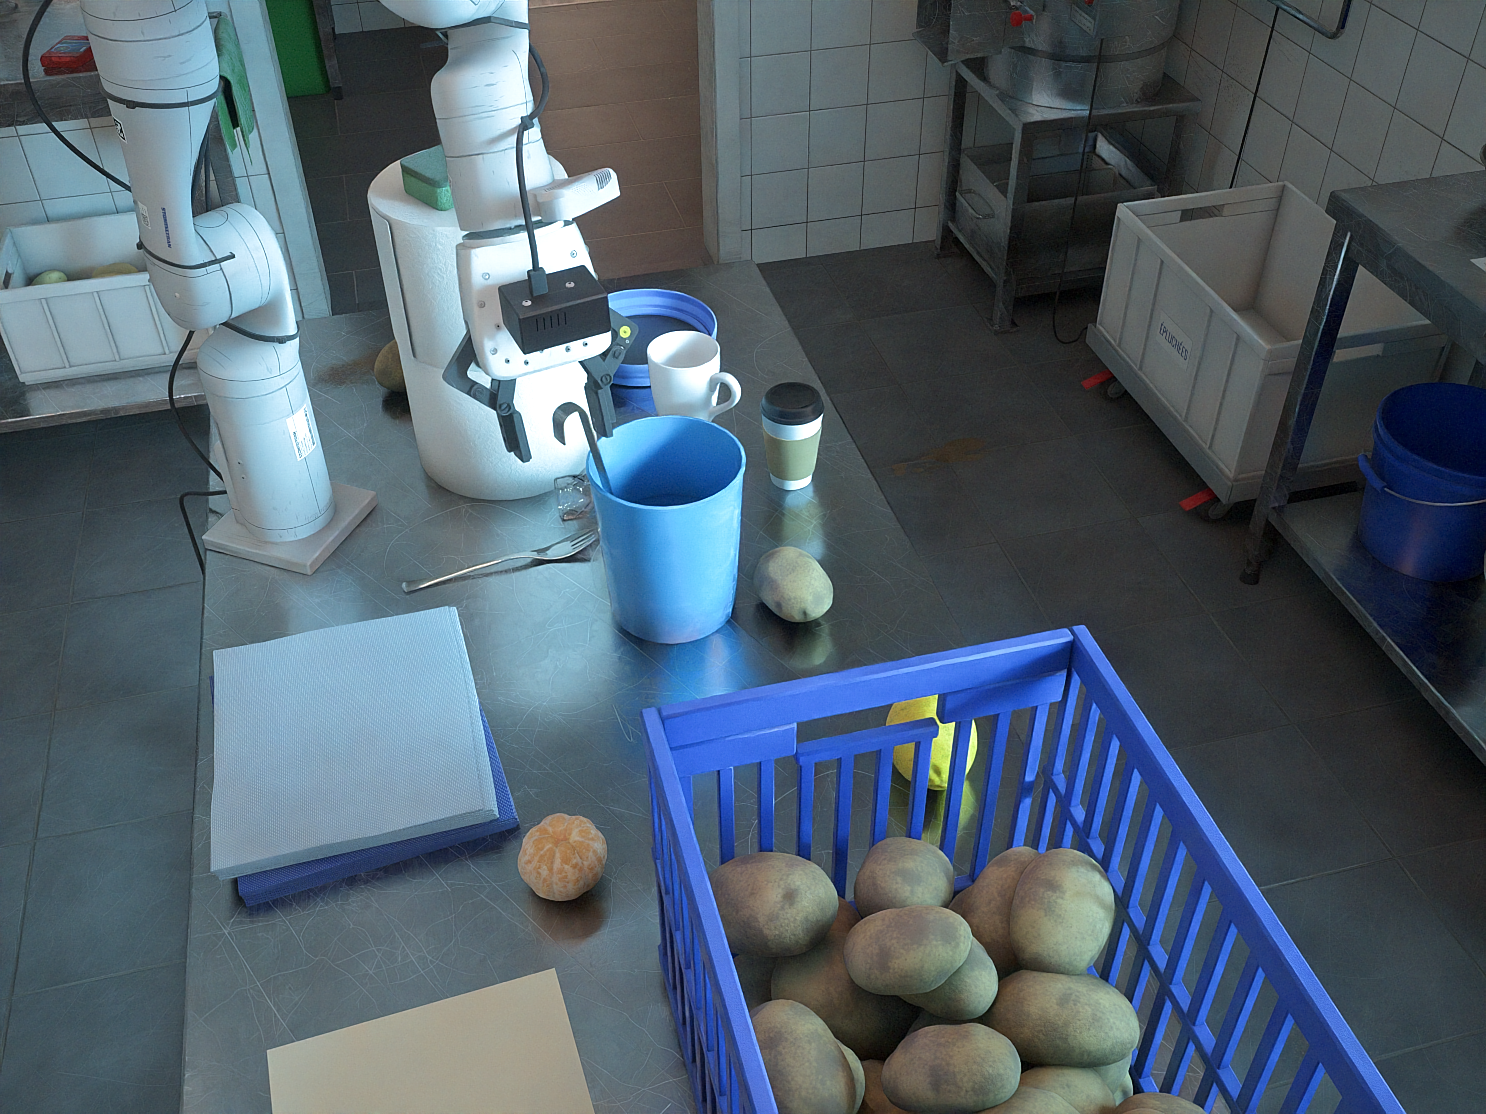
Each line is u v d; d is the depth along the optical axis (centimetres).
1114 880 94.0
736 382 152.1
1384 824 229.5
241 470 137.3
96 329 293.1
